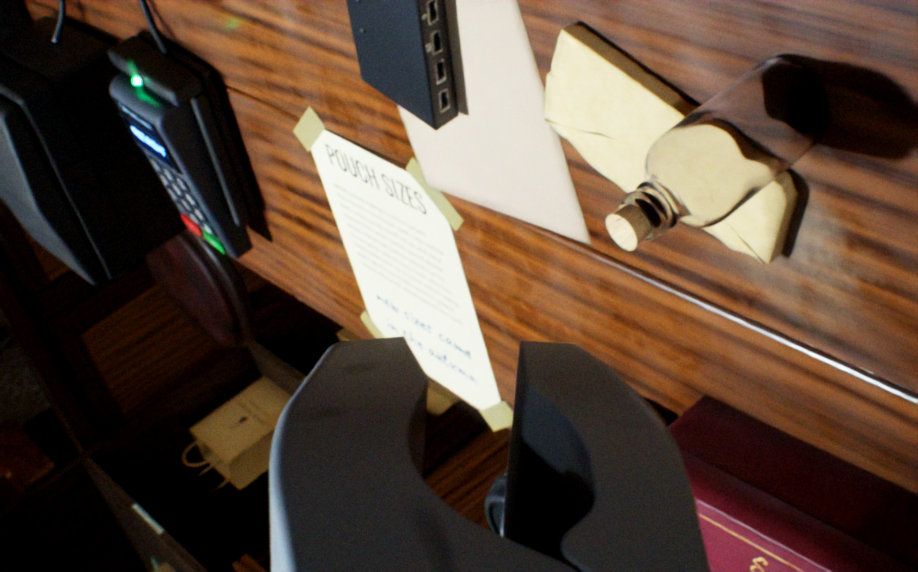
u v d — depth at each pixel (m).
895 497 0.623
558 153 0.693
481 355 0.915
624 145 0.628
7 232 2.505
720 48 0.552
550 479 0.262
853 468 0.645
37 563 2.726
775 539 0.619
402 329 0.999
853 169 0.532
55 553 2.746
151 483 2.845
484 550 0.215
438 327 0.945
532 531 0.274
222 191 1.058
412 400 0.254
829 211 0.557
